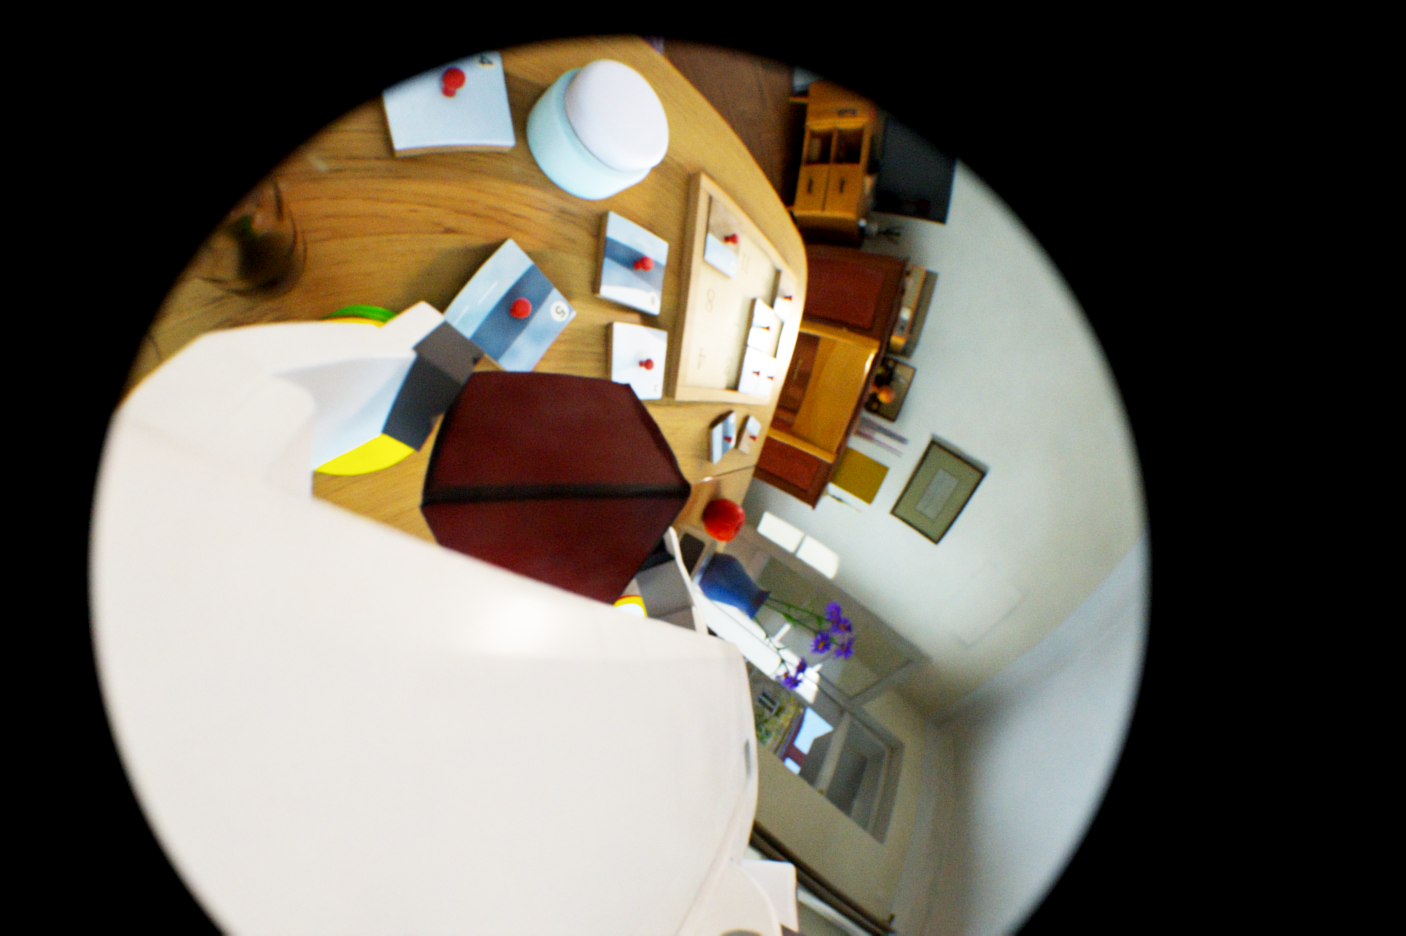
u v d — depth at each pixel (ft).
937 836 1.861
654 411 0.738
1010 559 2.114
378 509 0.380
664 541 0.278
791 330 0.946
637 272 0.383
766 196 0.334
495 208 0.179
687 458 1.013
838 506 5.203
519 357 0.383
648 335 0.519
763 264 0.542
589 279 0.366
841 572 5.728
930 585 3.848
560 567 0.197
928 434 2.916
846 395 1.567
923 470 3.259
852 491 4.138
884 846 2.340
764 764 4.069
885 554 4.616
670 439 0.871
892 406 2.903
